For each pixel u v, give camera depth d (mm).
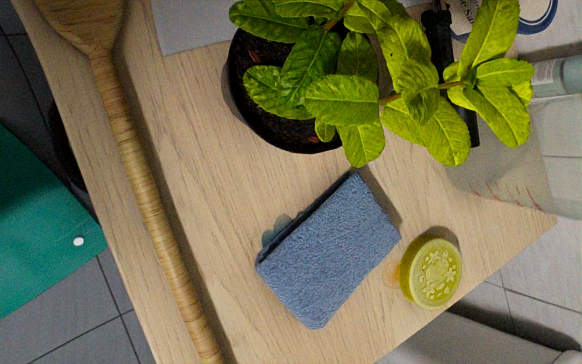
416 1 491
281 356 378
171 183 336
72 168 352
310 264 373
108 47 302
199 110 352
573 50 536
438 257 465
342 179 418
